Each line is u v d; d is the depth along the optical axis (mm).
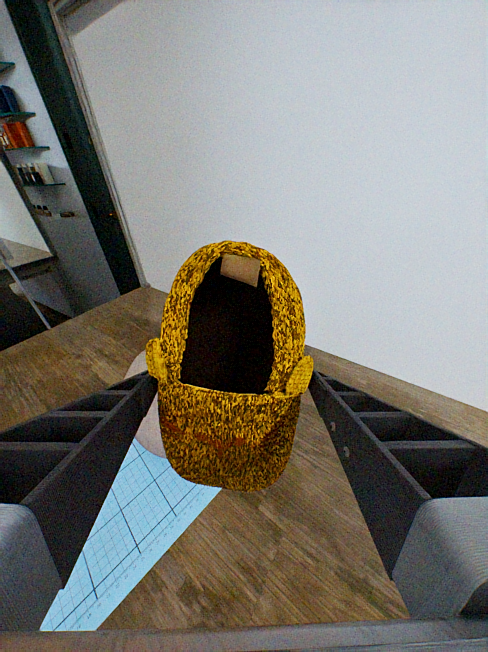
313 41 291
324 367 501
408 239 341
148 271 813
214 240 562
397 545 51
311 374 103
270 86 341
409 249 347
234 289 136
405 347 427
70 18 472
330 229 397
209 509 301
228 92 377
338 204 371
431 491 65
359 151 322
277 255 483
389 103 282
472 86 240
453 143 269
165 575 252
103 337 613
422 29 240
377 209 344
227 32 336
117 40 439
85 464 57
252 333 131
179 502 306
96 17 439
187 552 267
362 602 232
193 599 237
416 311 385
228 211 496
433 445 60
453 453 60
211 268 133
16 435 63
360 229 371
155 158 536
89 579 249
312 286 474
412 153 293
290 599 235
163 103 453
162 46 398
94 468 61
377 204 341
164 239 670
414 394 436
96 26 449
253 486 104
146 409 95
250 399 80
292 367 96
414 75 259
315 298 484
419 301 375
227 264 90
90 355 556
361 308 438
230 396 78
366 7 253
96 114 570
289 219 429
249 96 363
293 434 110
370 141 310
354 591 238
